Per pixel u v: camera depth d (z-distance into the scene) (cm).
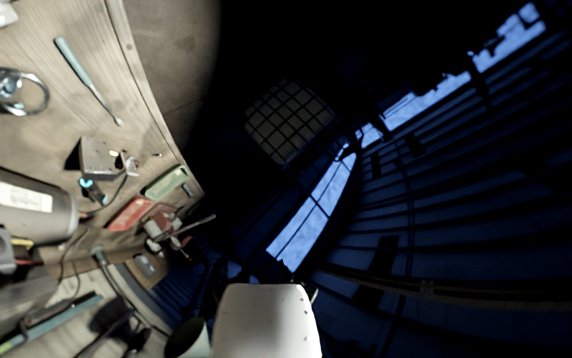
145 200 29.1
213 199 398.8
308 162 637.4
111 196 16.7
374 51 148.2
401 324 80.9
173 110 77.9
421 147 412.5
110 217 18.6
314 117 135.0
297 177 578.4
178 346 9.8
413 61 77.8
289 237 471.5
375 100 617.2
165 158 30.1
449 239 123.4
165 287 49.3
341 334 136.8
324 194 628.8
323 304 251.5
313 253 478.6
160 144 24.6
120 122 10.4
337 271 99.8
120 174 16.4
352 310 182.9
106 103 6.3
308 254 466.3
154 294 36.5
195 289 77.1
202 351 10.4
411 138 511.0
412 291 34.9
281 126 145.3
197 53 49.9
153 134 20.3
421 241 198.9
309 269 445.3
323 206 599.1
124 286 18.9
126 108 10.3
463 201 135.0
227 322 5.9
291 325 6.1
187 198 67.5
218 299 9.3
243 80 111.0
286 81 130.4
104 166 8.7
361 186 797.2
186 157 150.4
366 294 205.1
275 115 143.4
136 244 41.3
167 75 48.0
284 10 45.7
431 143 351.4
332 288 296.1
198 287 83.8
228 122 166.7
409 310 92.1
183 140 120.5
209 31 39.5
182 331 14.2
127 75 6.7
